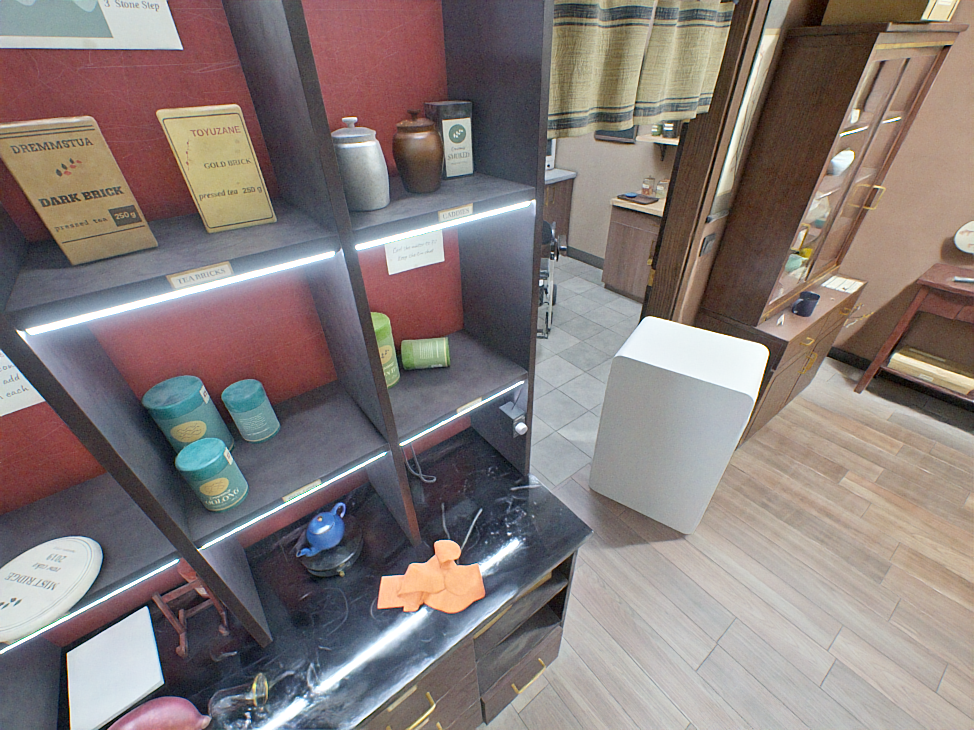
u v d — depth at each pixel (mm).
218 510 714
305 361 940
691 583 1816
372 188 648
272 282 819
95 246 521
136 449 625
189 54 604
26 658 806
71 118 465
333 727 786
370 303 970
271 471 788
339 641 903
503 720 1461
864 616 1688
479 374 1009
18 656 790
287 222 635
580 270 4493
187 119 527
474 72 769
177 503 699
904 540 1940
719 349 1685
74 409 494
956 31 1670
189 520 708
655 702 1488
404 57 773
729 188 1728
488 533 1097
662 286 1936
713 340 1739
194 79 619
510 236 868
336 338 853
